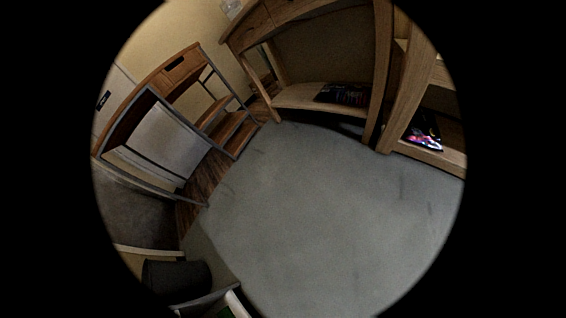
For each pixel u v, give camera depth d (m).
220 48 1.050
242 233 0.591
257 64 1.554
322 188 0.556
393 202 0.342
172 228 0.841
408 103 0.221
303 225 0.490
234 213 0.703
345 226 0.401
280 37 0.627
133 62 0.408
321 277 0.308
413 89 0.179
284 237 0.490
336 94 0.530
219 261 0.517
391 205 0.341
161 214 0.860
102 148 0.186
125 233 0.329
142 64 0.495
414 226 0.233
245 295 0.339
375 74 0.258
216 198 0.868
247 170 0.887
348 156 0.581
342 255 0.333
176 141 1.110
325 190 0.543
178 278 0.283
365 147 0.555
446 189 0.192
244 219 0.645
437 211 0.189
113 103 0.393
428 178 0.279
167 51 0.630
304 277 0.334
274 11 0.238
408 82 0.178
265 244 0.502
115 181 0.513
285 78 0.929
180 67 0.445
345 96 0.498
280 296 0.302
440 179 0.232
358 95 0.455
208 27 0.792
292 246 0.447
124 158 0.613
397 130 0.325
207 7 0.616
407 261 0.174
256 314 0.246
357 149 0.575
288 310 0.244
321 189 0.556
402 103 0.239
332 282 0.276
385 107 0.513
